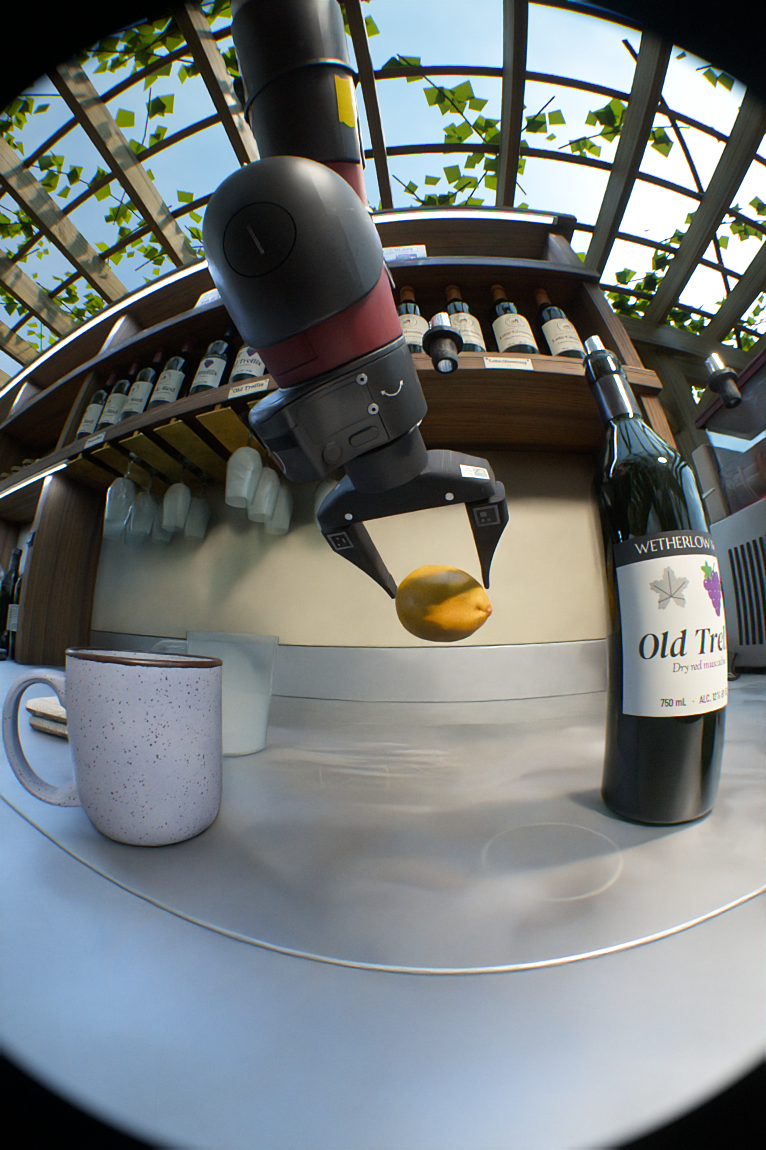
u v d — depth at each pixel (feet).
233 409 1.658
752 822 0.259
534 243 1.890
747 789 0.348
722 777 0.430
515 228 1.782
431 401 1.674
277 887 0.320
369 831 0.495
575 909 0.246
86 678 0.342
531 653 1.877
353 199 0.321
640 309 3.813
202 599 2.221
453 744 1.041
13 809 0.276
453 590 0.940
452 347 0.610
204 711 0.453
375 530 2.143
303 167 0.259
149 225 2.140
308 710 1.618
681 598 0.412
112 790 0.321
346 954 0.215
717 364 0.529
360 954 0.216
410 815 0.557
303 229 0.313
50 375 2.687
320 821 0.523
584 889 0.277
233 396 1.563
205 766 0.435
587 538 1.954
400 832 0.492
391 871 0.376
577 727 1.082
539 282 1.654
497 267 1.596
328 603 2.093
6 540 2.655
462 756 0.910
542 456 2.096
